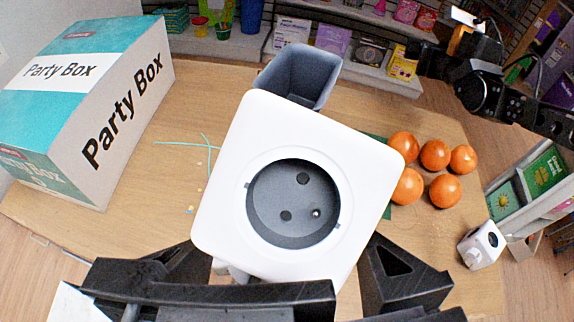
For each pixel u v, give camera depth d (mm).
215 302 61
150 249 375
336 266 96
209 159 488
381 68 2224
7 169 325
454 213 493
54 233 347
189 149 498
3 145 237
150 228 396
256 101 92
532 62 4008
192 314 60
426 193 514
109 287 64
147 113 511
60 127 262
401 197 442
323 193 110
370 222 94
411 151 489
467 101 307
